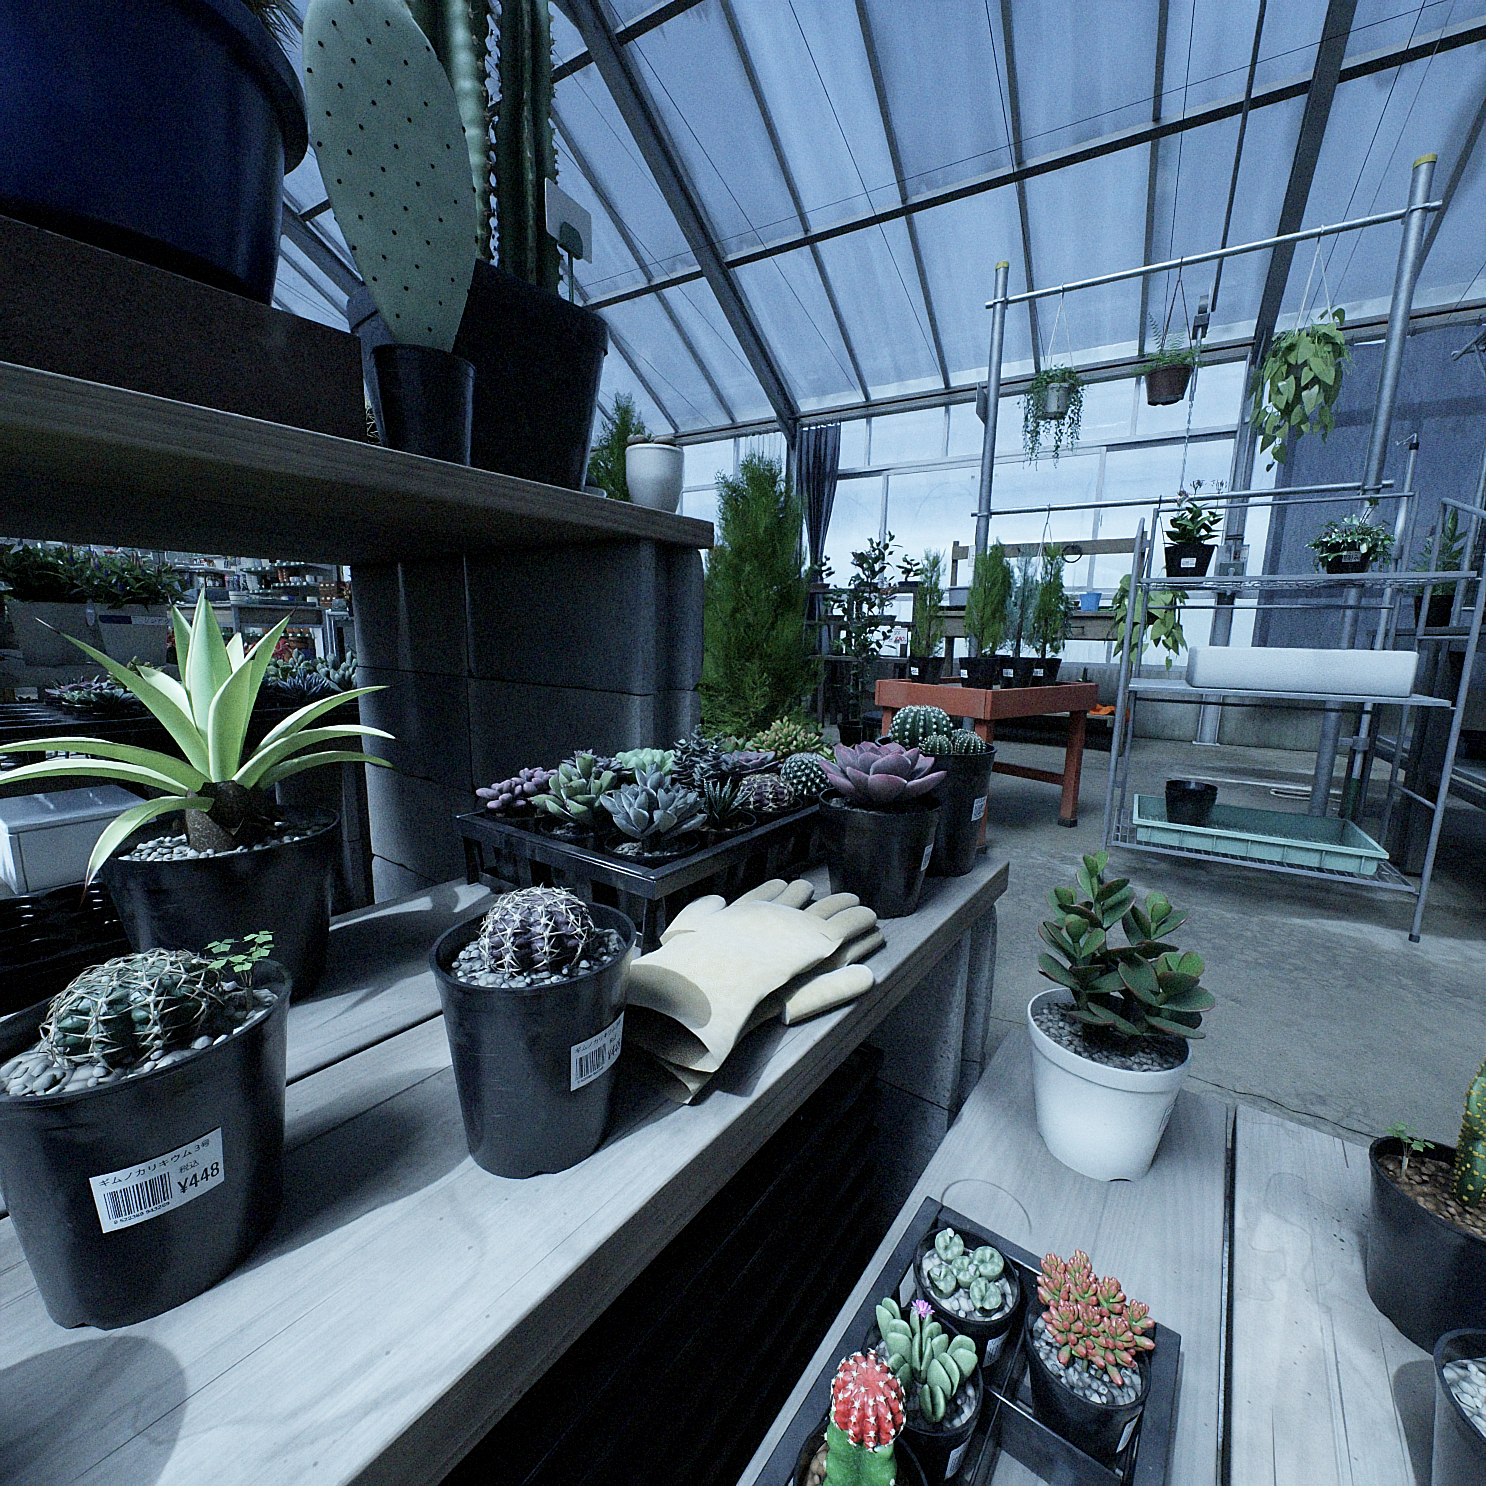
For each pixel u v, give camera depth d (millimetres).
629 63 3411
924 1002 648
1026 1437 339
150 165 462
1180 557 1784
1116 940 1442
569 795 530
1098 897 537
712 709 2713
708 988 371
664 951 409
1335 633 3729
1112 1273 448
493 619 996
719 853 514
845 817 536
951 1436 308
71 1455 188
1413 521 1657
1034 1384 350
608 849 498
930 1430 315
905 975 492
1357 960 1371
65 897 1346
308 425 543
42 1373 208
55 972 1063
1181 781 1865
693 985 373
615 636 842
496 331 708
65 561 1689
